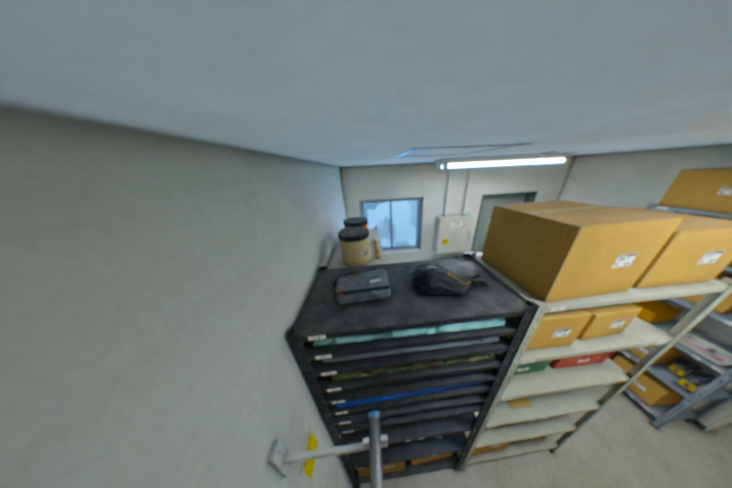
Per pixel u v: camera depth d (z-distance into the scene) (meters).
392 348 0.653
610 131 0.475
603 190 2.139
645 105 0.251
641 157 1.823
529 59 0.126
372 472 0.437
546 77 0.154
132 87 0.136
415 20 0.088
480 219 2.825
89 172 0.196
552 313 0.759
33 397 0.154
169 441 0.247
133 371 0.217
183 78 0.127
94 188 0.198
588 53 0.122
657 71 0.153
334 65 0.121
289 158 0.730
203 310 0.311
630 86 0.182
